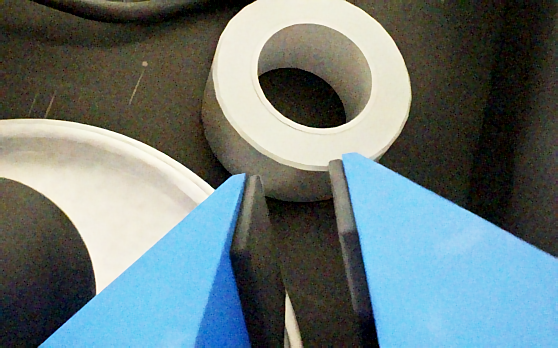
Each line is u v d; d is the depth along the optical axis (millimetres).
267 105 220
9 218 99
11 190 103
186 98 245
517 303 56
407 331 56
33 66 239
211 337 69
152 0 247
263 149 216
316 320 228
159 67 247
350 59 240
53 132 199
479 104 265
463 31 275
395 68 233
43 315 97
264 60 244
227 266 85
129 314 71
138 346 63
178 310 69
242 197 109
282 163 216
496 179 227
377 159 228
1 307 94
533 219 191
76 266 103
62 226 104
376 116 226
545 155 198
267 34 229
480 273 63
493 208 221
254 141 216
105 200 205
